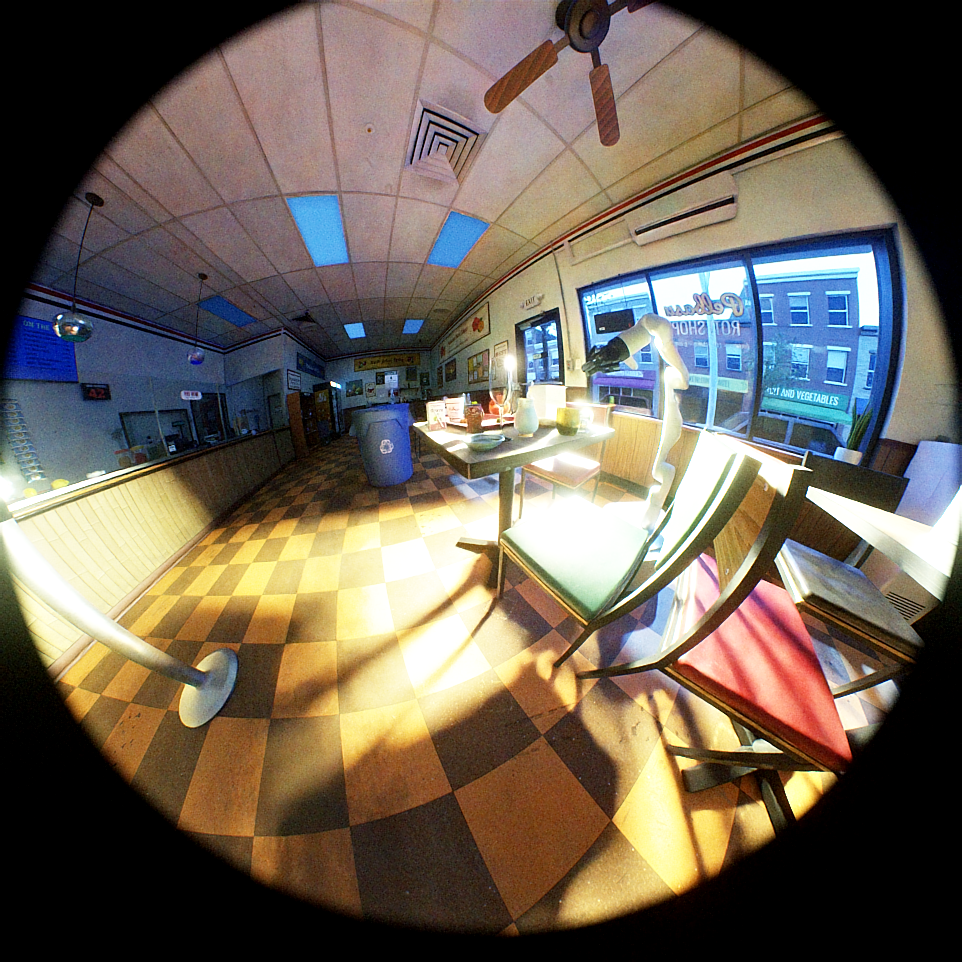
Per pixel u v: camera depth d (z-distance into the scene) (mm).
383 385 6390
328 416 4460
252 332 1221
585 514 559
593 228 692
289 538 780
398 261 1532
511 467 365
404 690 208
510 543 484
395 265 1608
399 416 1717
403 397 6944
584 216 624
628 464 1424
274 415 3197
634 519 649
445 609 599
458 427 704
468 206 719
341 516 1206
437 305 3359
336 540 926
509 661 349
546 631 455
